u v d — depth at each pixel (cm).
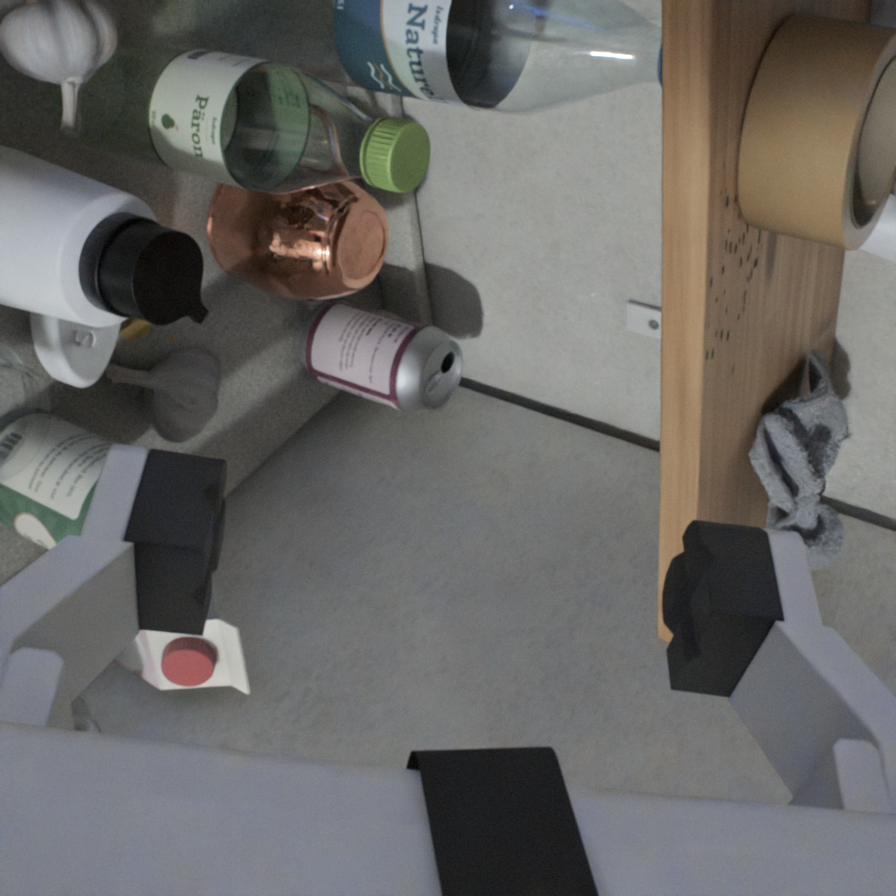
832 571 79.0
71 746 10.8
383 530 86.4
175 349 76.5
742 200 52.0
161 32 68.8
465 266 91.4
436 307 96.2
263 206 74.2
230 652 70.1
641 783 68.4
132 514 13.9
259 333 85.3
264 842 10.4
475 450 92.0
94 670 14.3
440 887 10.1
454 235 90.0
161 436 75.5
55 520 63.4
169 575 14.1
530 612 79.1
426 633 78.7
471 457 91.4
